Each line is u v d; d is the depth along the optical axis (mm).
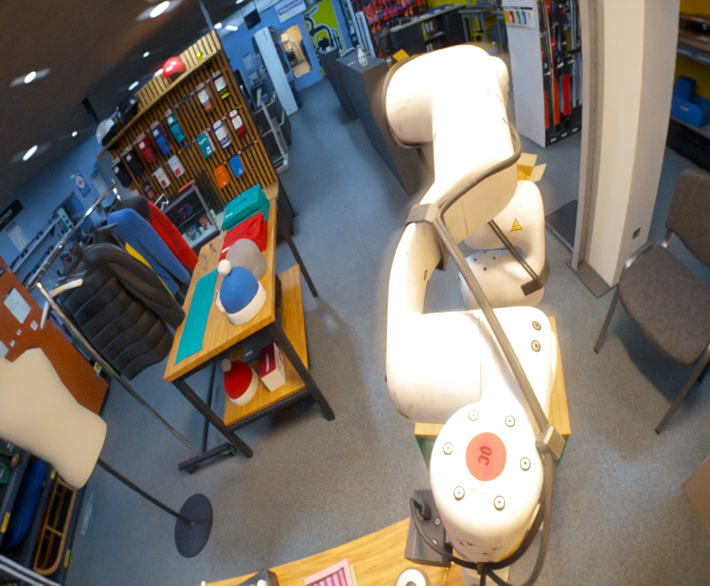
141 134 2713
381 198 3279
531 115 2767
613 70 1064
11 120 1285
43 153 2577
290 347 1526
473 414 185
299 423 1985
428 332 234
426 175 3027
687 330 872
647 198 1306
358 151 4344
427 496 323
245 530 1646
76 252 1279
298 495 1682
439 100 292
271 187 3437
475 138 251
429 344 228
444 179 256
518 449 161
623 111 1105
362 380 2007
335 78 4921
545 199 2337
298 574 601
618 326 1486
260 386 1841
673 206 1030
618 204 1360
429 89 302
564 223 2042
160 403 2679
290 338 1994
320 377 2151
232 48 8742
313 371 2208
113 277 1402
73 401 1146
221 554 1592
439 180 261
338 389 2035
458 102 270
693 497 836
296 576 599
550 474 148
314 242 3254
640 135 1083
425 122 322
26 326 2236
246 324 1407
